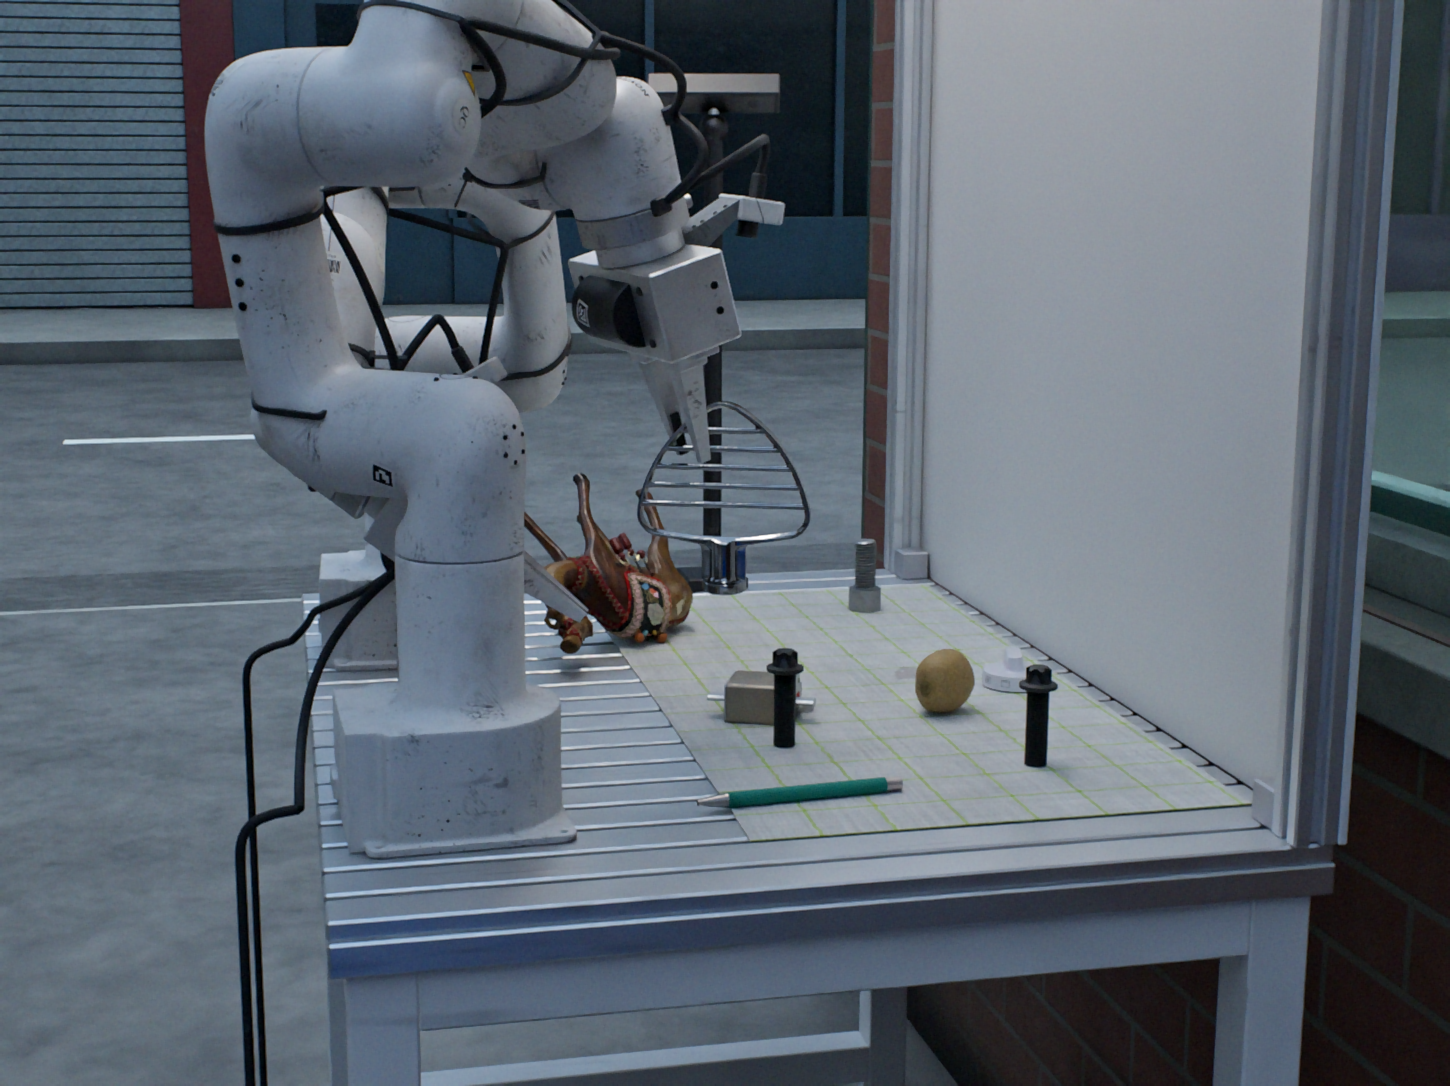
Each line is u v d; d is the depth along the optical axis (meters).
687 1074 2.036
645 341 1.365
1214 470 1.368
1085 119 1.561
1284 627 1.220
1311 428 1.187
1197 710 1.408
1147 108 1.450
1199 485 1.392
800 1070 2.063
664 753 1.405
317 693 1.556
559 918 1.126
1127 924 1.214
